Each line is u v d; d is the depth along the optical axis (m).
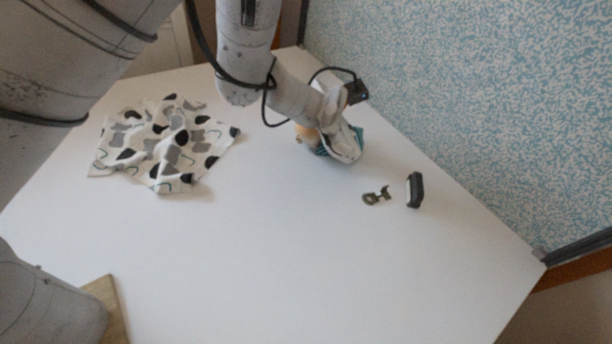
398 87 0.739
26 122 0.129
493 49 0.524
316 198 0.599
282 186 0.606
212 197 0.561
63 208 0.500
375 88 0.809
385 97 0.790
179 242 0.492
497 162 0.597
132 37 0.140
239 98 0.382
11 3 0.104
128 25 0.131
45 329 0.280
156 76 0.787
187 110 0.691
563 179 0.509
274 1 0.268
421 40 0.636
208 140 0.657
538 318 0.738
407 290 0.499
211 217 0.533
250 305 0.444
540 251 0.578
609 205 0.468
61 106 0.138
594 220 0.493
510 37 0.495
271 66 0.404
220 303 0.439
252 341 0.413
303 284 0.478
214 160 0.620
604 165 0.455
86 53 0.128
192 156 0.618
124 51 0.143
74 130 0.618
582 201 0.497
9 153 0.138
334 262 0.512
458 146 0.658
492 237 0.603
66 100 0.138
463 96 0.604
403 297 0.490
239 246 0.504
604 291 0.589
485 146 0.605
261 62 0.341
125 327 0.401
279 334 0.424
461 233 0.598
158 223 0.509
